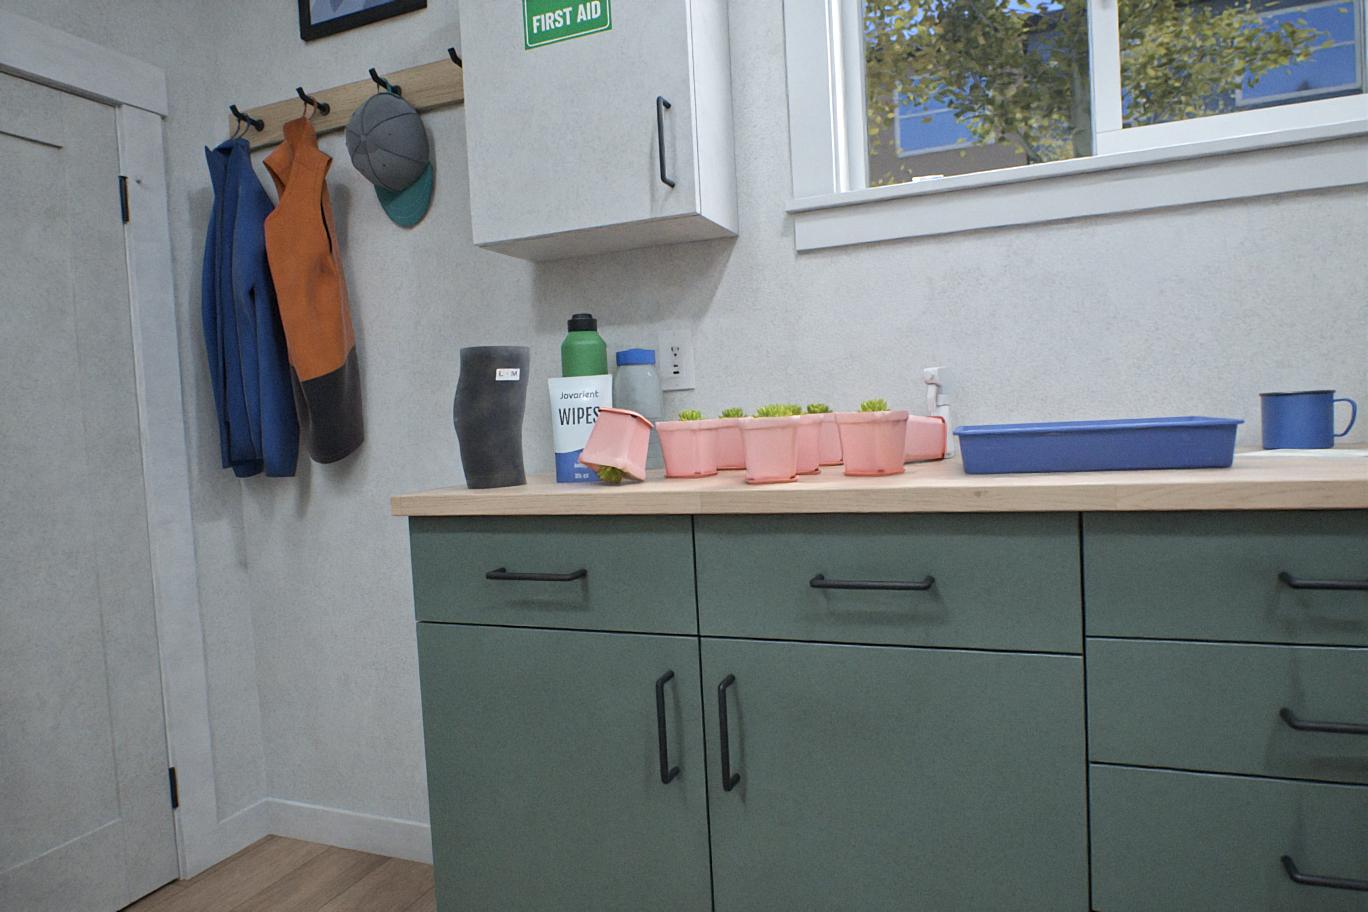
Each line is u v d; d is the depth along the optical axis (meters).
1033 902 0.970
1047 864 0.962
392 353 1.923
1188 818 0.906
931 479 1.037
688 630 1.108
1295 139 1.249
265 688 2.139
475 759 1.247
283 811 2.125
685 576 1.104
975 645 0.976
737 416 1.406
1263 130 1.362
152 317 1.901
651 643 1.129
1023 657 0.958
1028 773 0.964
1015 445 1.050
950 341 1.479
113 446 1.828
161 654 1.915
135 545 1.867
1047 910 0.965
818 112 1.521
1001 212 1.422
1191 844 0.906
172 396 1.941
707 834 1.117
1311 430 1.168
